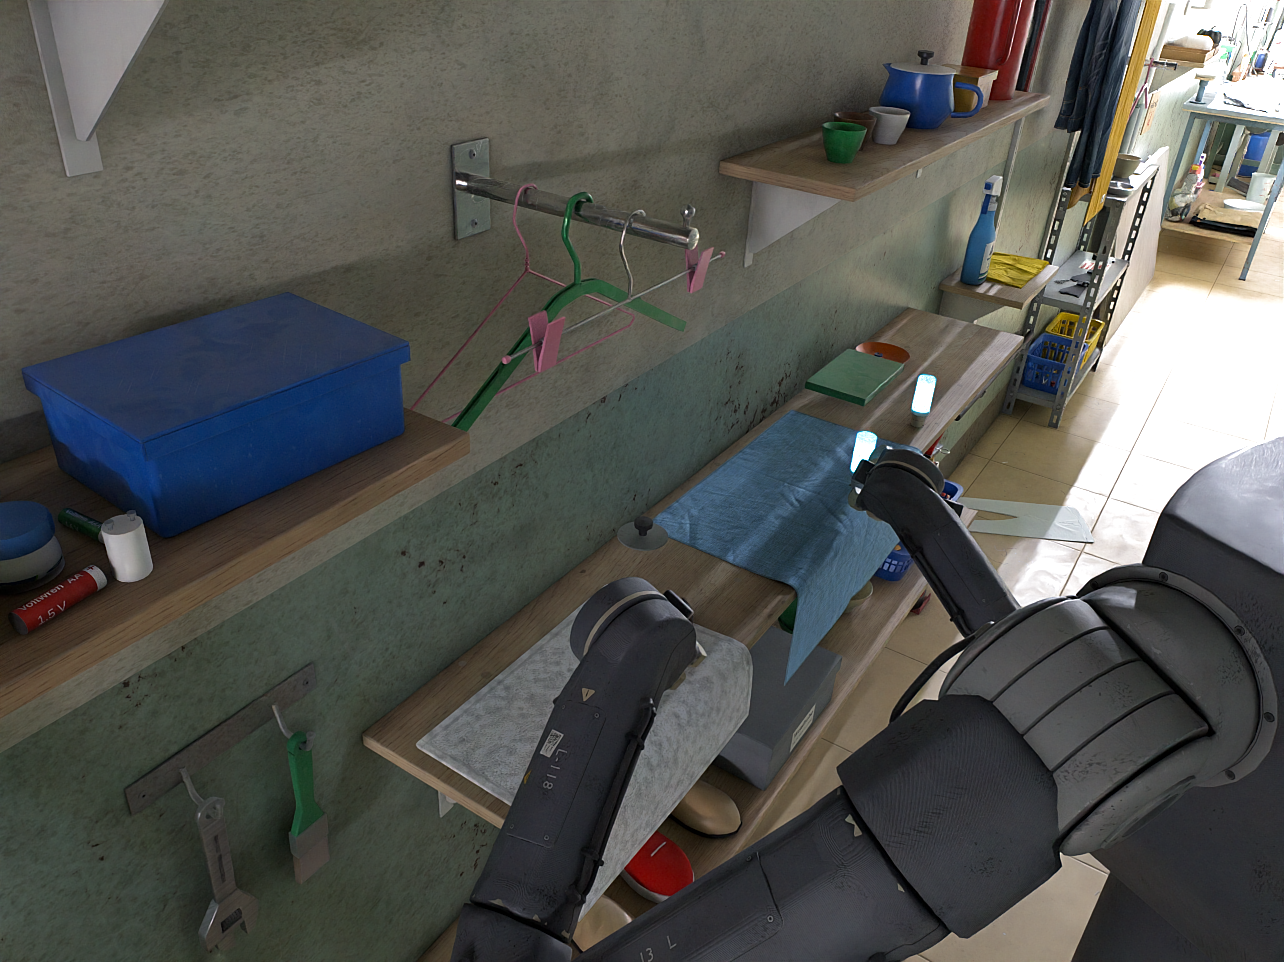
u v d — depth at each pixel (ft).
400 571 3.506
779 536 4.869
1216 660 1.843
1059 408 12.331
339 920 3.875
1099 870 6.733
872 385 6.034
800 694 5.632
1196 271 18.382
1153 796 1.709
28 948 2.681
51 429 2.127
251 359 2.175
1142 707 1.736
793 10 4.628
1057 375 12.406
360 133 2.748
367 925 4.055
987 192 7.873
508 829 2.408
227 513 2.086
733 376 5.376
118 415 1.925
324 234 2.754
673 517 4.960
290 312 2.413
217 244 2.484
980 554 4.044
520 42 3.166
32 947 2.691
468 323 3.389
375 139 2.799
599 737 2.497
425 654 3.793
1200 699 1.798
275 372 2.127
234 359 2.170
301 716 3.310
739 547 4.767
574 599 4.354
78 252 2.200
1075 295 11.990
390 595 3.502
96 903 2.829
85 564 1.910
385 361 2.270
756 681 5.703
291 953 3.682
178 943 3.161
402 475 2.286
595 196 3.775
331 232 2.772
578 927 4.550
